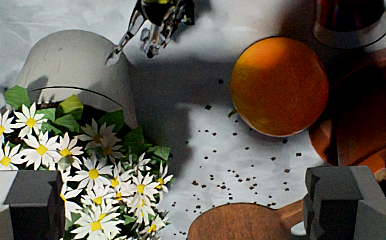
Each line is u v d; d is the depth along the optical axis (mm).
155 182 410
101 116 442
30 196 143
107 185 378
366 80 523
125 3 478
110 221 367
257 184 633
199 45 509
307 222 158
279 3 484
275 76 452
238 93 469
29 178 150
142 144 418
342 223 145
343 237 146
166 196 641
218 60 520
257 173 622
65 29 493
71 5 478
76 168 393
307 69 457
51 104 433
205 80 535
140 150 423
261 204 656
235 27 498
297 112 458
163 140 584
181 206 653
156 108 555
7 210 140
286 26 499
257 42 481
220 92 545
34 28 491
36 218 142
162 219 410
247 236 616
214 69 527
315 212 148
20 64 515
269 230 628
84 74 445
